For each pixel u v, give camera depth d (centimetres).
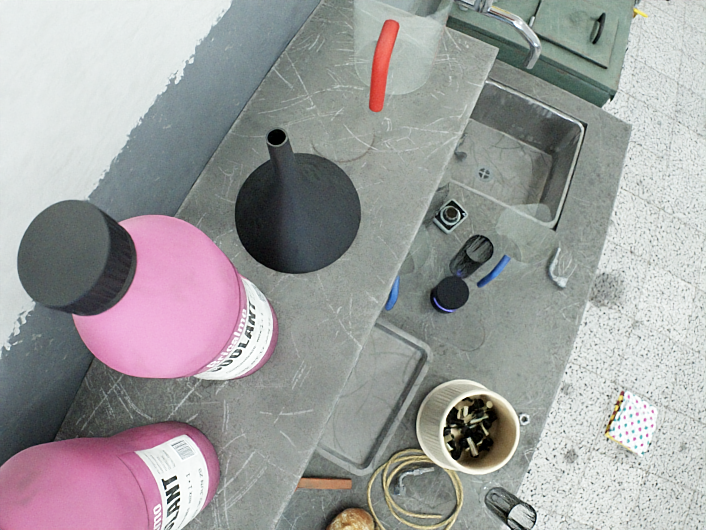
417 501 77.4
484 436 78.0
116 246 14.5
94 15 21.7
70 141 24.7
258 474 34.8
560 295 88.8
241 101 43.7
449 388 77.3
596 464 161.8
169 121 33.9
